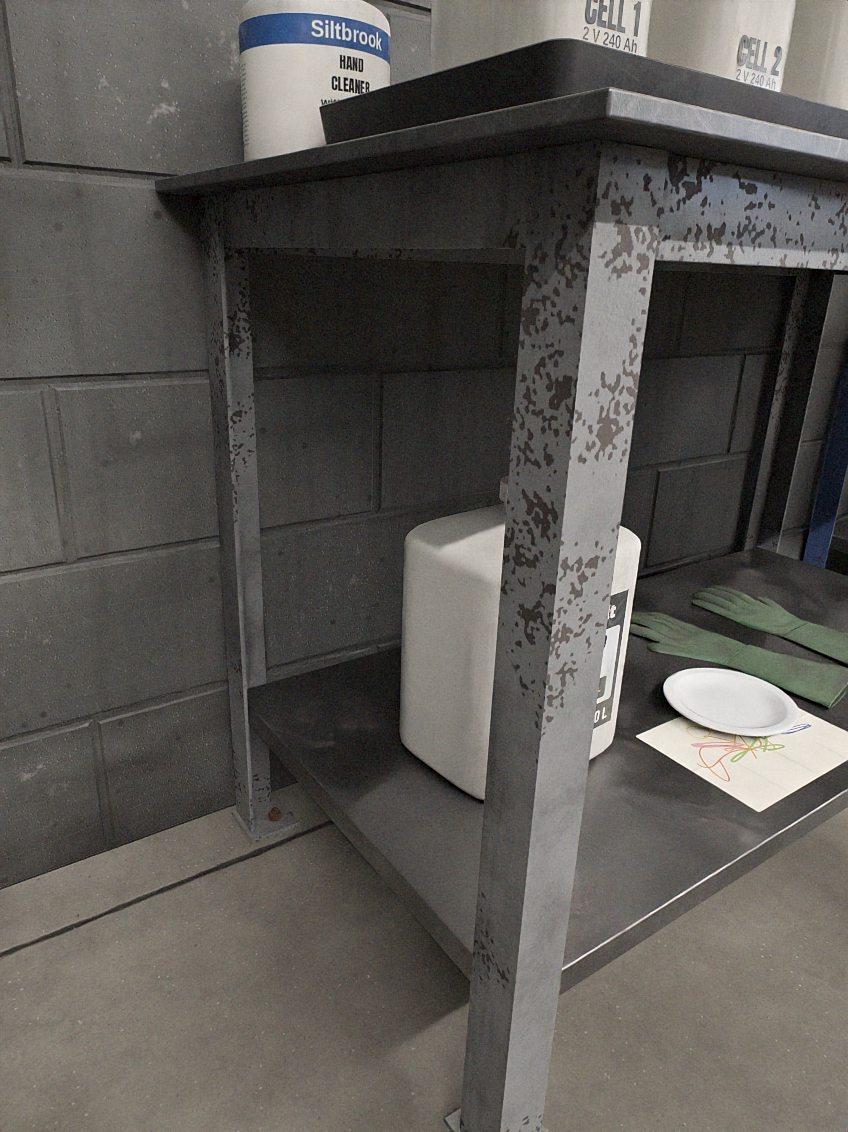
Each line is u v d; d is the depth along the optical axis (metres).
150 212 0.810
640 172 0.404
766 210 0.480
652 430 1.376
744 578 1.469
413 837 0.772
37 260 0.766
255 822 1.074
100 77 0.748
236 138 0.834
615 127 0.353
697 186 0.440
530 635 0.497
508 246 0.459
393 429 1.065
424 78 0.539
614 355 0.435
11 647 0.866
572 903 0.698
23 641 0.871
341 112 0.632
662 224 0.433
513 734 0.530
